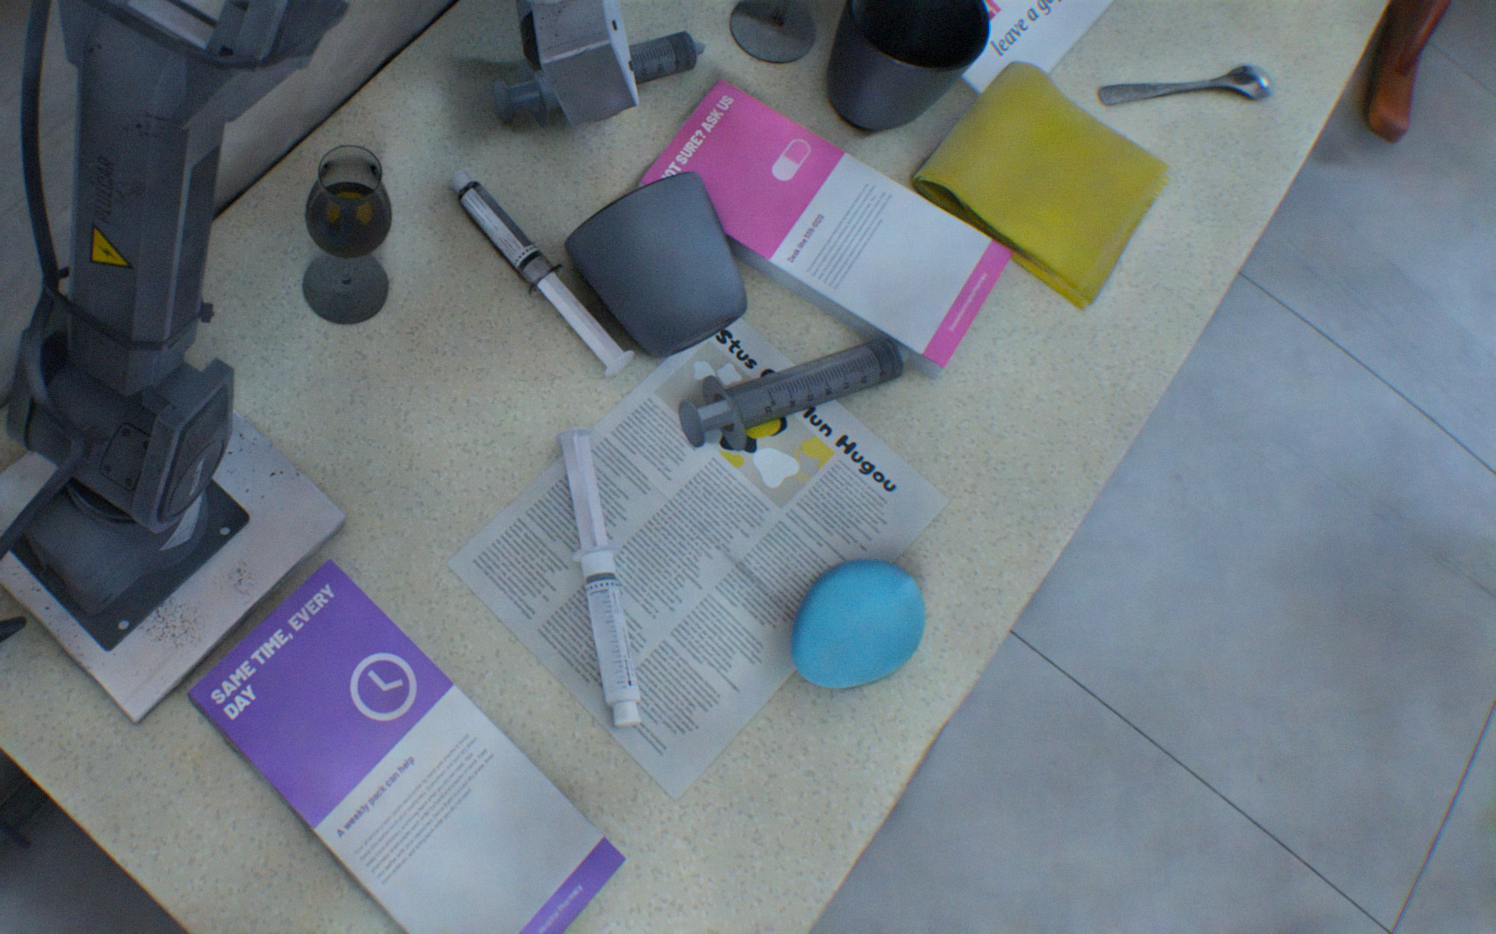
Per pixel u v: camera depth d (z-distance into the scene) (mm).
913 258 878
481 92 932
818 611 738
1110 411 857
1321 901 1442
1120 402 860
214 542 766
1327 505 1657
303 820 707
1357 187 1876
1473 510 1667
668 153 901
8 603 759
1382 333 1773
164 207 524
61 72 657
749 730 755
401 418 822
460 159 907
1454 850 1470
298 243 871
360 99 923
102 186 527
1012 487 830
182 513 670
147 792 720
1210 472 1667
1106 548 1614
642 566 791
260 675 735
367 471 806
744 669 769
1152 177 930
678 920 710
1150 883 1446
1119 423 854
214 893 701
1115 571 1602
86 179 530
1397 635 1587
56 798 717
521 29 854
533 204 895
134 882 1386
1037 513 824
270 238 871
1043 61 971
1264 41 1001
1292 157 956
